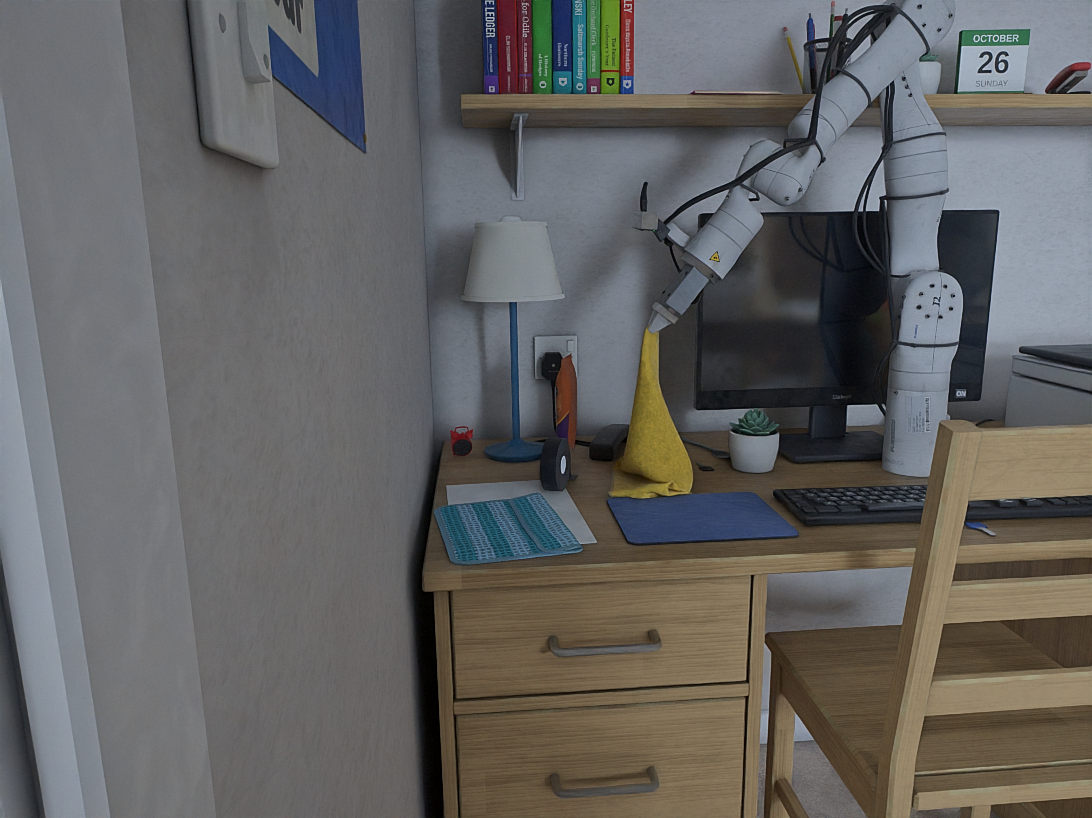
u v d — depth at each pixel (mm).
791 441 1487
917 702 931
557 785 1016
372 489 682
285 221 399
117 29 183
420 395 1275
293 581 390
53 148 153
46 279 149
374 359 724
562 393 1312
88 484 162
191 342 262
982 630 1379
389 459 815
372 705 639
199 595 262
